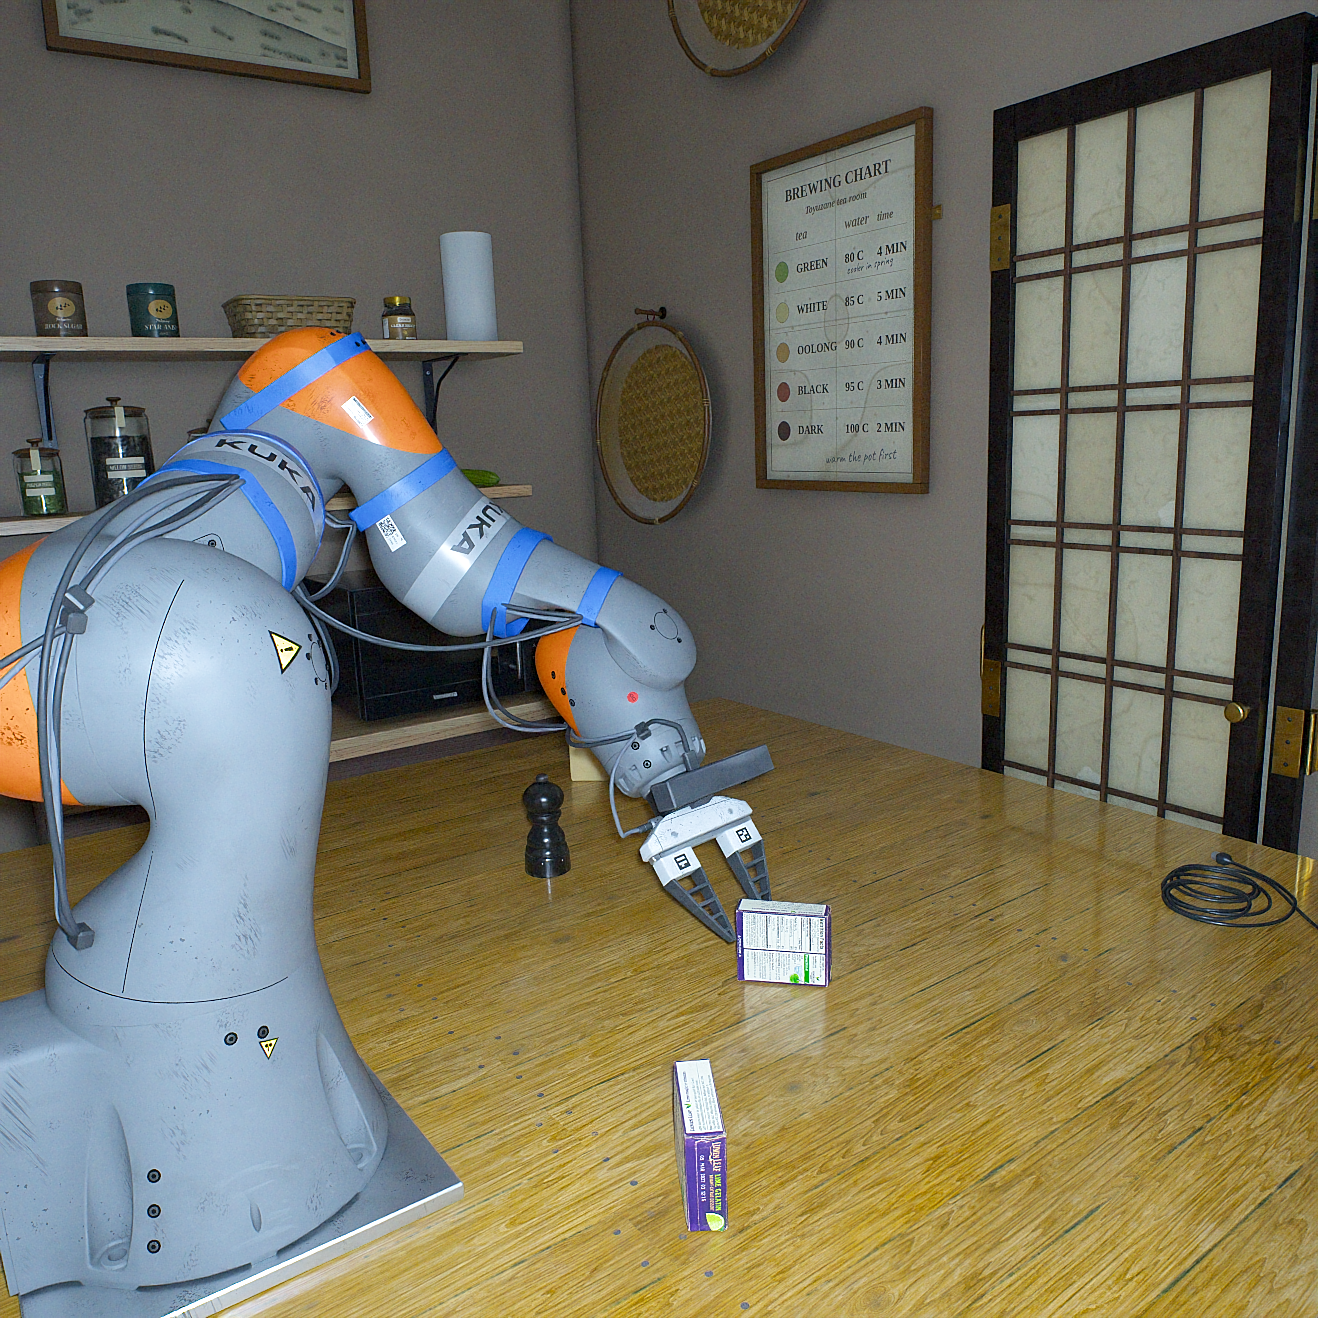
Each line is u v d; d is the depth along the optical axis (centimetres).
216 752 62.3
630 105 237.1
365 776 168.5
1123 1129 76.8
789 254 201.5
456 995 100.0
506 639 96.6
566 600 100.7
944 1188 71.7
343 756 200.7
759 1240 67.8
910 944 106.2
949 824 137.8
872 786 153.8
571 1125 80.2
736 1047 89.6
